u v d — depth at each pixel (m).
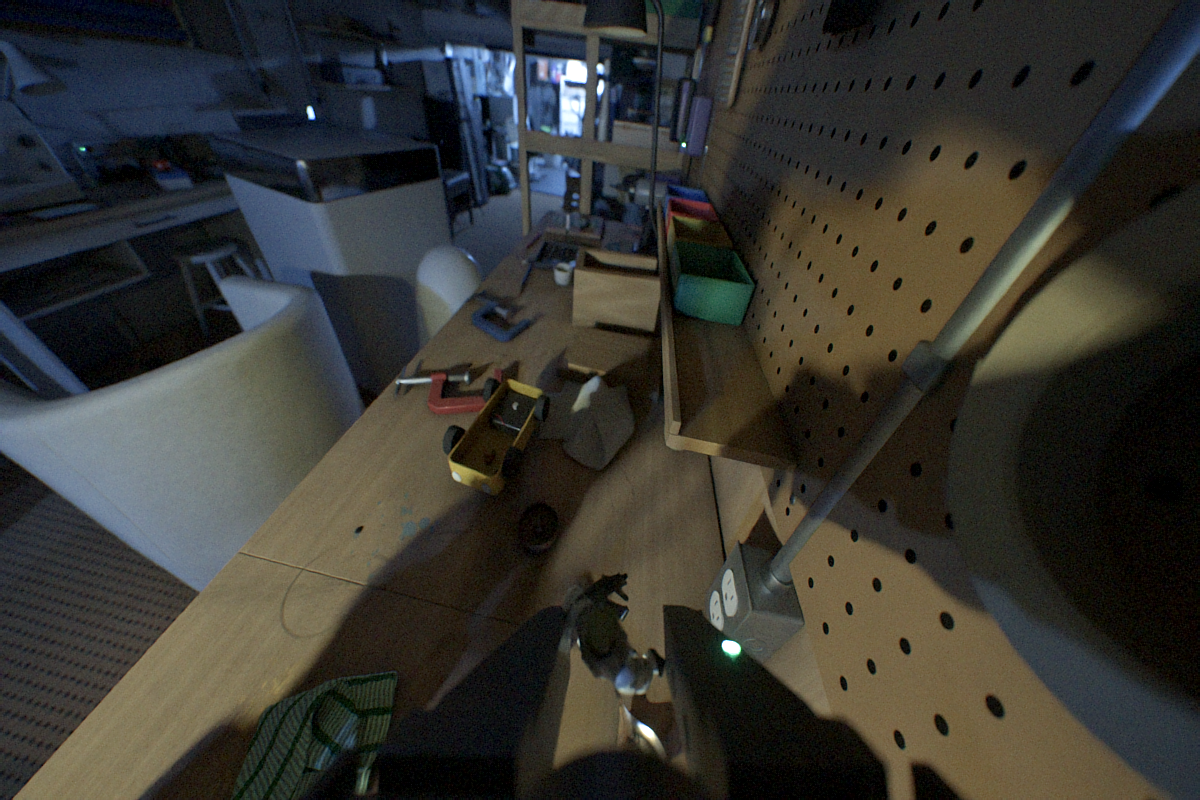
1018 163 0.133
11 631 1.024
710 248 0.464
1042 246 0.122
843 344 0.224
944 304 0.156
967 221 0.151
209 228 2.185
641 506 0.473
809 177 0.298
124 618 1.074
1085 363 0.087
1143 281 0.076
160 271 2.034
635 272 0.847
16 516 1.256
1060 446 0.094
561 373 0.655
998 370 0.102
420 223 1.757
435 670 0.322
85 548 1.204
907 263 0.180
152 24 1.875
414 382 0.590
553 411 0.576
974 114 0.154
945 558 0.142
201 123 2.134
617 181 2.865
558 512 0.453
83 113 1.684
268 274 2.308
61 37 1.595
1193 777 0.061
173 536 0.885
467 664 0.327
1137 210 0.100
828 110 0.280
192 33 2.040
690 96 0.815
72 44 1.627
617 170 2.820
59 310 1.689
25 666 0.973
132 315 1.941
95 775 0.256
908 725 0.148
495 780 0.068
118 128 1.802
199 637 0.321
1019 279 0.128
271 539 0.391
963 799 0.063
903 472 0.167
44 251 1.299
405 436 0.518
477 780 0.068
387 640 0.334
